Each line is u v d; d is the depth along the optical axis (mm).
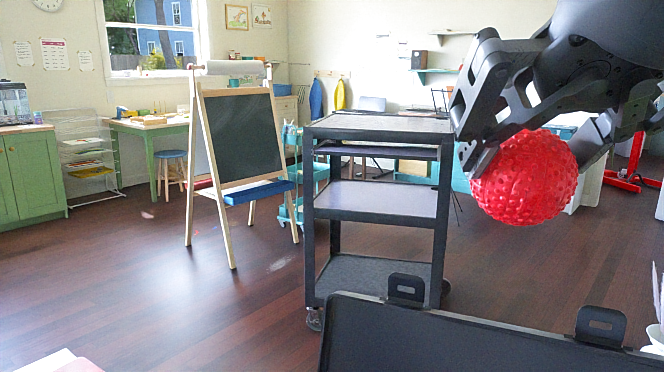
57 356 886
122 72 4689
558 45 205
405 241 3454
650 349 1848
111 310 2474
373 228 3710
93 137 4475
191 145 2968
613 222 3911
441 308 2531
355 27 5556
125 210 4074
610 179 5019
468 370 398
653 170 5796
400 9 5129
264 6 5831
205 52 5336
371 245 3373
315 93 6026
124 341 2207
